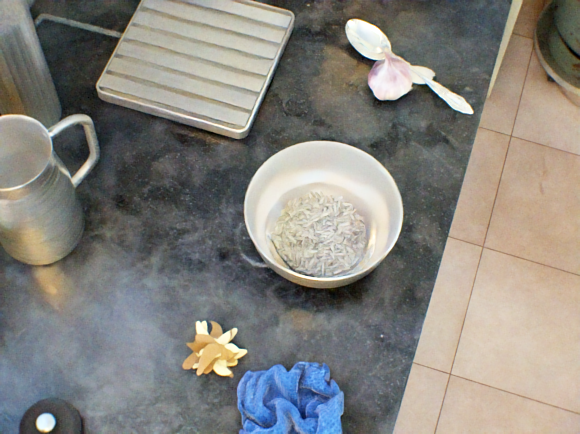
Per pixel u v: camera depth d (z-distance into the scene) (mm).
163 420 962
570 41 2062
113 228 1068
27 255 1019
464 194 2070
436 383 1859
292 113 1149
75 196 1014
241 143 1127
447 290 1957
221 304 1026
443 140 1134
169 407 969
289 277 985
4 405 966
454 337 1907
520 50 2268
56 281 1035
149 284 1036
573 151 2130
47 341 1001
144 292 1031
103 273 1041
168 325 1013
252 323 1016
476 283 1966
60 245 1021
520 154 2123
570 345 1902
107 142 1124
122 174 1103
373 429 962
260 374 975
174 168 1108
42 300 1024
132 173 1104
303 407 962
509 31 1981
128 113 1145
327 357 999
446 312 1933
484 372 1872
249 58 1161
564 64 2158
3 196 915
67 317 1015
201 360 969
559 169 2106
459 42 1208
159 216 1077
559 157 2122
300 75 1177
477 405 1839
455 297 1950
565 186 2085
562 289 1963
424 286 1041
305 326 1015
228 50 1189
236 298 1030
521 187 2081
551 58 2193
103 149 1119
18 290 1029
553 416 1830
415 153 1125
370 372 991
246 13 1196
